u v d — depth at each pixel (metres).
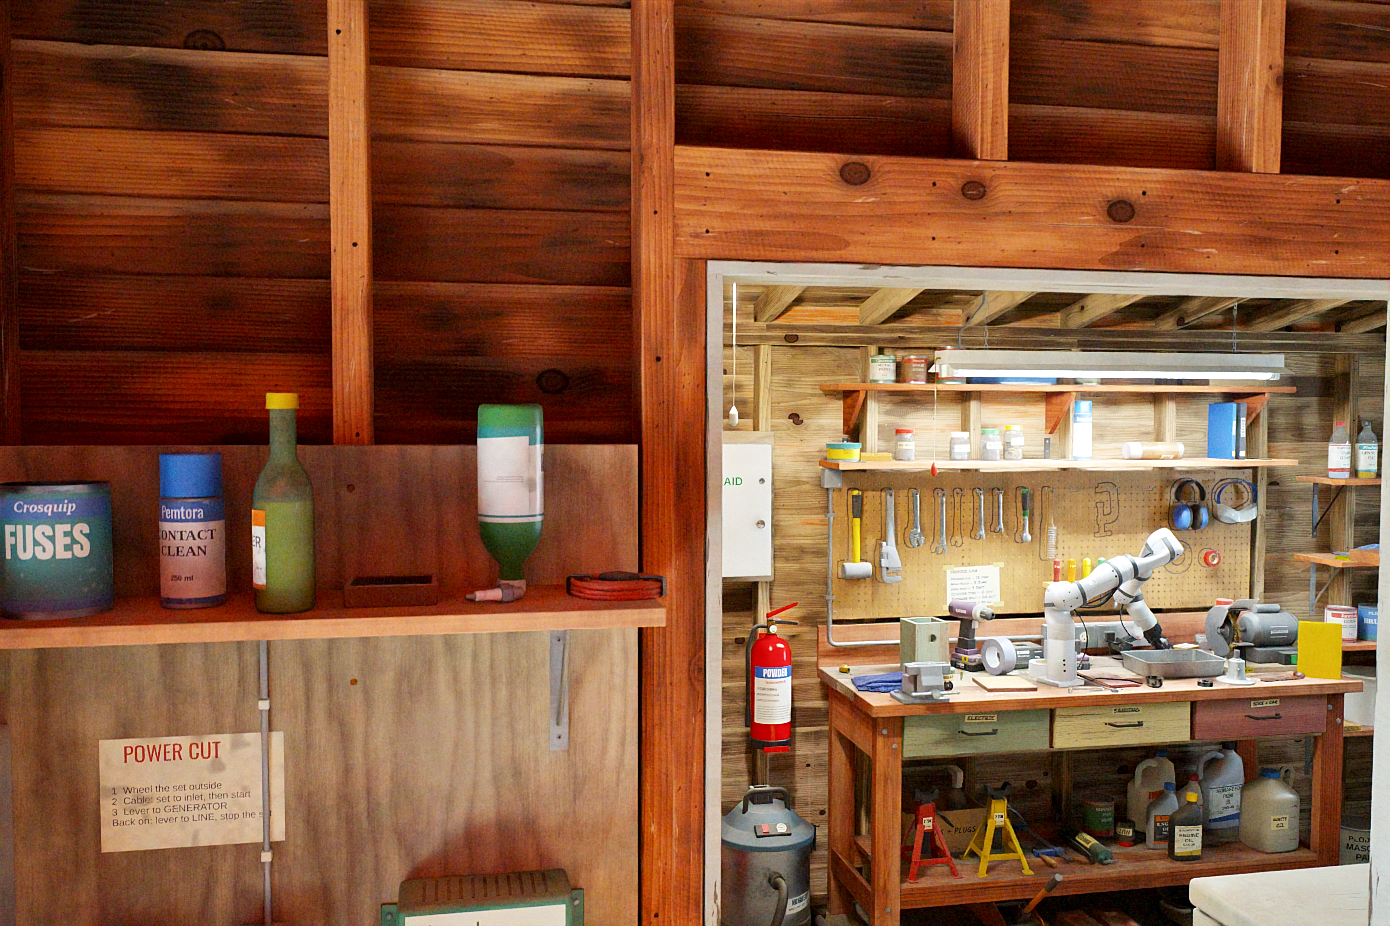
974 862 4.222
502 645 1.478
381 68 1.519
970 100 1.613
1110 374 4.118
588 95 1.574
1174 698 4.103
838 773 4.418
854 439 4.562
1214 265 1.670
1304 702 4.246
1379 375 5.017
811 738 4.589
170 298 1.484
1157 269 1.652
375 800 1.457
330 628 1.242
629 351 1.607
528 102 1.560
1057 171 1.614
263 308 1.507
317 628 1.239
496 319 1.567
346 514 1.432
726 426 4.455
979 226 1.596
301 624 1.236
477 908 1.394
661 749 1.547
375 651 1.447
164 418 1.494
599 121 1.581
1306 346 4.828
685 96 1.600
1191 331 4.721
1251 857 4.277
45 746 1.378
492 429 1.370
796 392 4.506
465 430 1.564
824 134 1.644
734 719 4.523
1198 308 4.514
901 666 4.384
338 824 1.449
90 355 1.468
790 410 4.504
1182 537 4.731
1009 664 4.289
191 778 1.412
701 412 1.533
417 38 1.529
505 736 1.485
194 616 1.250
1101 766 4.848
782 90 1.625
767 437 4.371
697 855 1.563
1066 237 1.622
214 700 1.413
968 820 4.324
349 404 1.444
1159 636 4.538
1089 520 4.645
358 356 1.443
